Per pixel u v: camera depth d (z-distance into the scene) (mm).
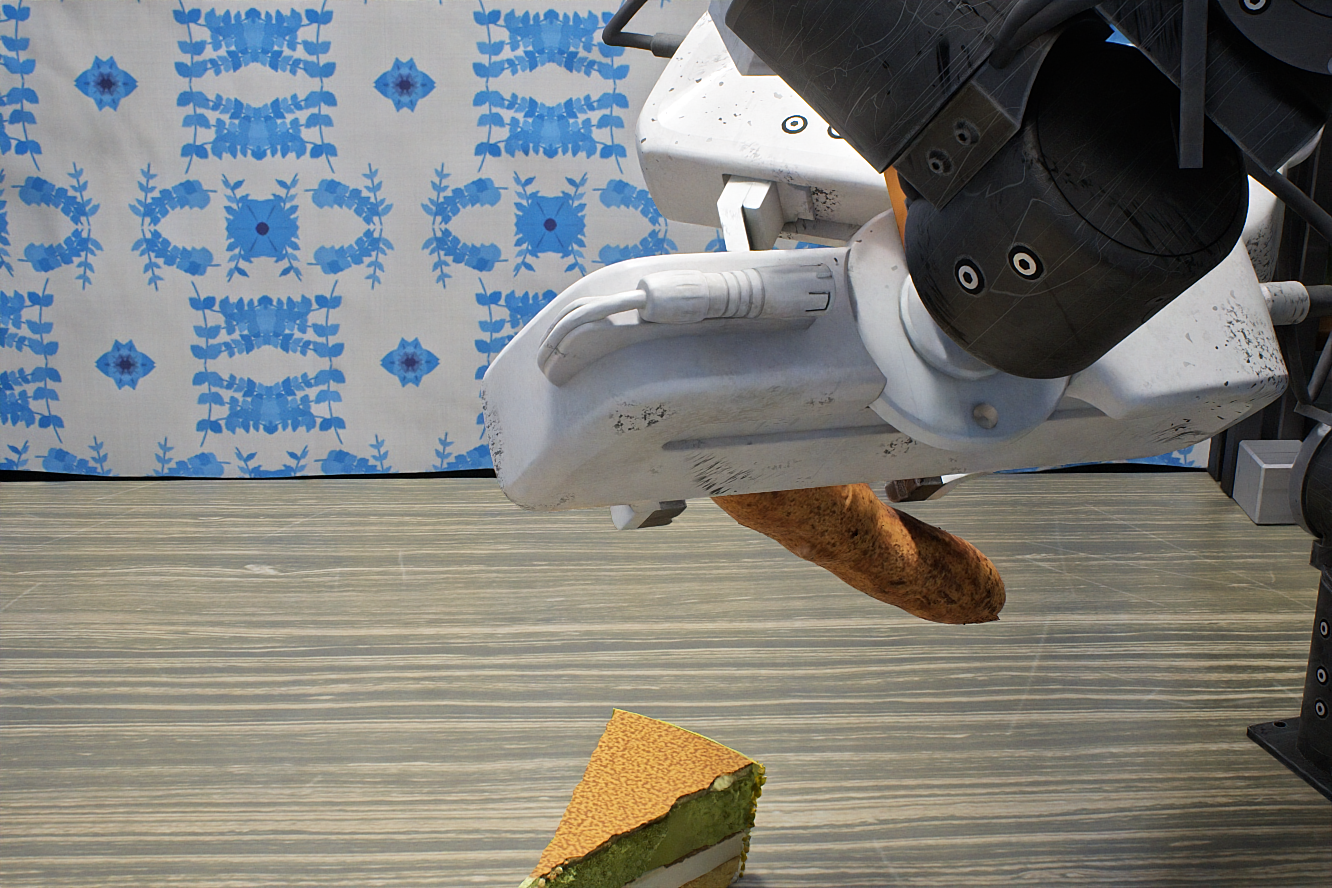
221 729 951
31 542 1134
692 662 1023
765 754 942
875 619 1072
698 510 1197
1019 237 439
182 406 1210
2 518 1162
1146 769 938
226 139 1158
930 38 429
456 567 1118
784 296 465
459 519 1176
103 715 960
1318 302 552
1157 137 445
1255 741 962
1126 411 513
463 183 1183
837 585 1109
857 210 674
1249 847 880
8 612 1055
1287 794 921
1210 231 440
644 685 1000
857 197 669
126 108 1149
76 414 1210
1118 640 1057
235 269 1183
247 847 861
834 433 518
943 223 460
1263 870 864
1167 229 436
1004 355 468
